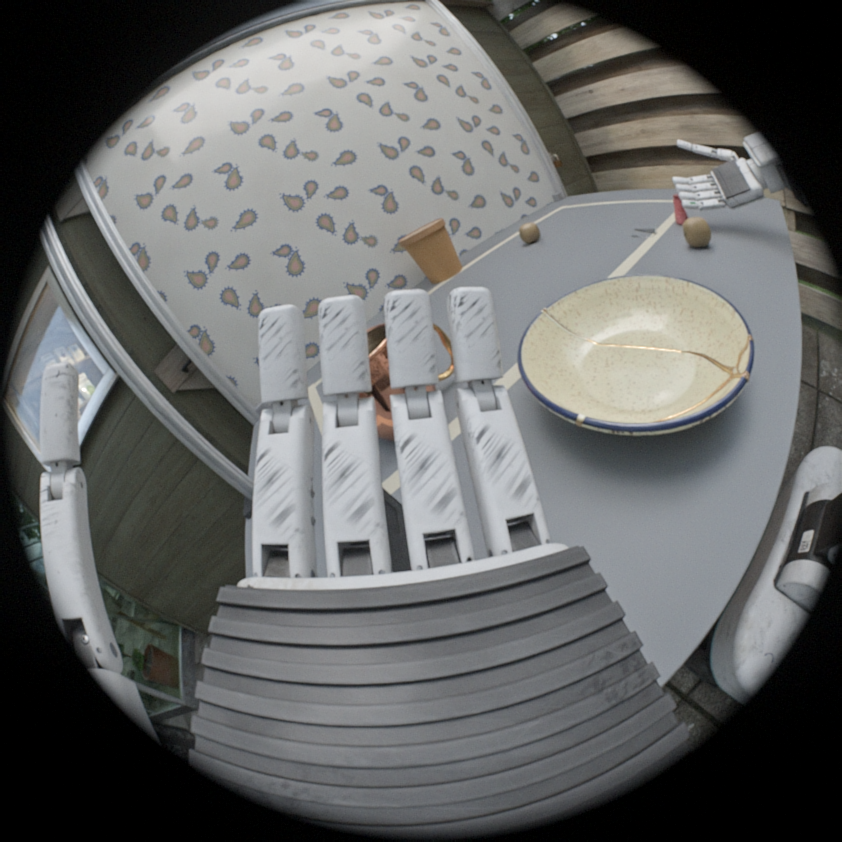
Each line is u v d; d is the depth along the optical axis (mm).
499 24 565
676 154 733
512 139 698
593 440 200
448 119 595
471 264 666
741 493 107
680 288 197
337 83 423
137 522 811
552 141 1035
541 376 232
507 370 310
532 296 400
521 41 636
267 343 78
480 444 78
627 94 599
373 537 64
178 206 402
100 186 232
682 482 139
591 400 214
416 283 766
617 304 252
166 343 584
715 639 247
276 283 603
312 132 476
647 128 692
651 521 137
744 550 87
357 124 511
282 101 393
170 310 488
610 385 214
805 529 164
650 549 127
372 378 258
